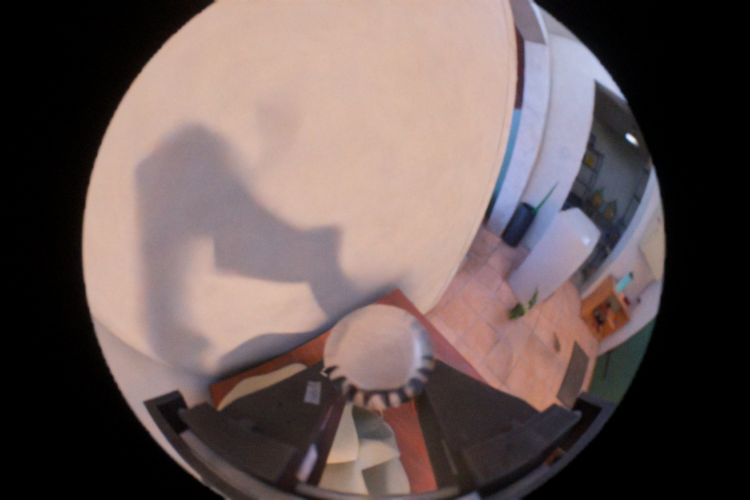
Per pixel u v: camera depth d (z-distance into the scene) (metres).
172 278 0.081
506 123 0.265
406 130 0.156
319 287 0.232
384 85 0.108
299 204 0.143
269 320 0.207
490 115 0.217
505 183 1.219
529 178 1.085
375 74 0.097
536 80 0.378
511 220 1.481
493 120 0.232
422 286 0.556
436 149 0.200
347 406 0.153
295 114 0.091
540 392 0.447
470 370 0.214
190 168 0.061
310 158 0.123
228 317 0.154
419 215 0.274
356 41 0.065
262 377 0.185
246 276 0.146
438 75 0.120
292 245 0.164
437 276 0.605
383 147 0.156
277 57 0.050
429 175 0.226
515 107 3.458
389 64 0.093
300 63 0.063
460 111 0.175
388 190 0.199
